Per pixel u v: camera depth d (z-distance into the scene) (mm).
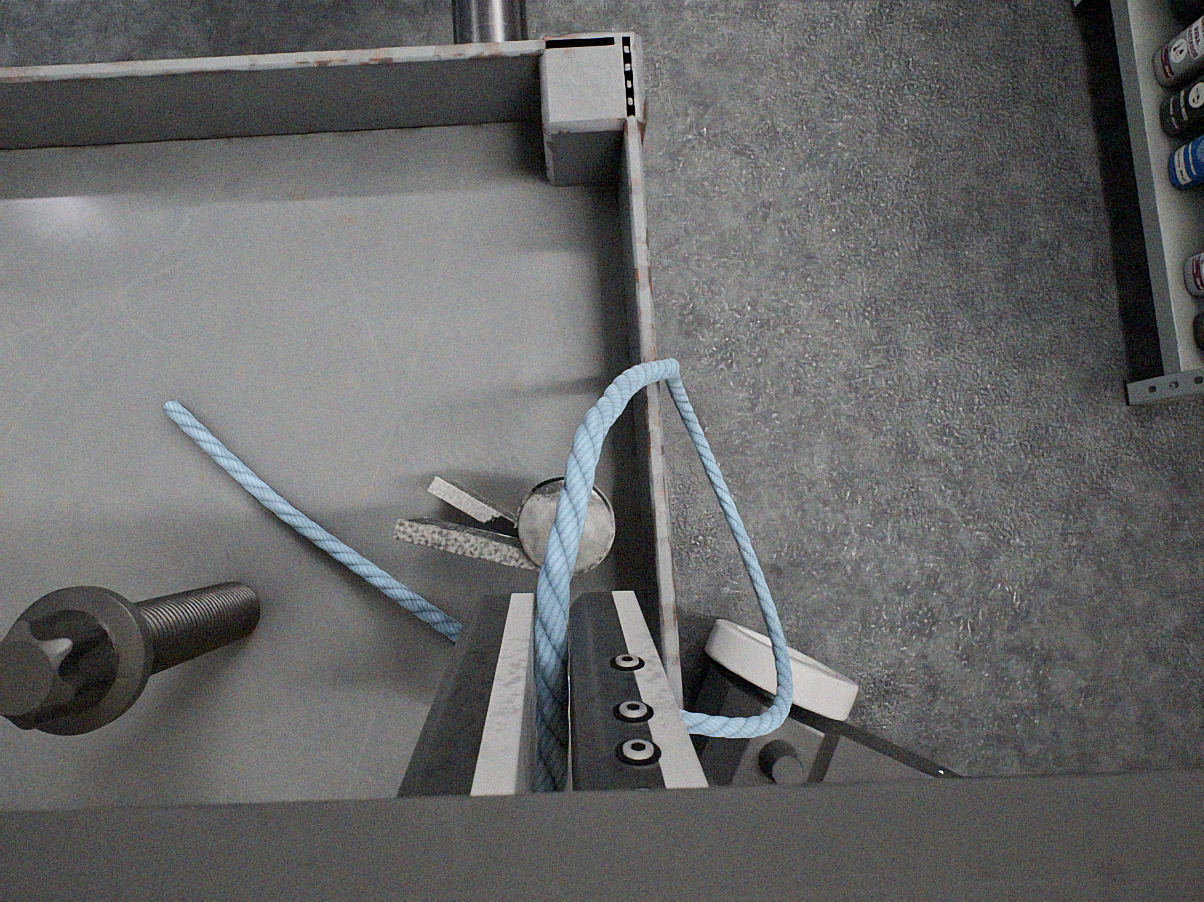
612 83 165
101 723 123
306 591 183
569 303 191
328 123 190
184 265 191
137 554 183
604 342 190
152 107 178
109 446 186
